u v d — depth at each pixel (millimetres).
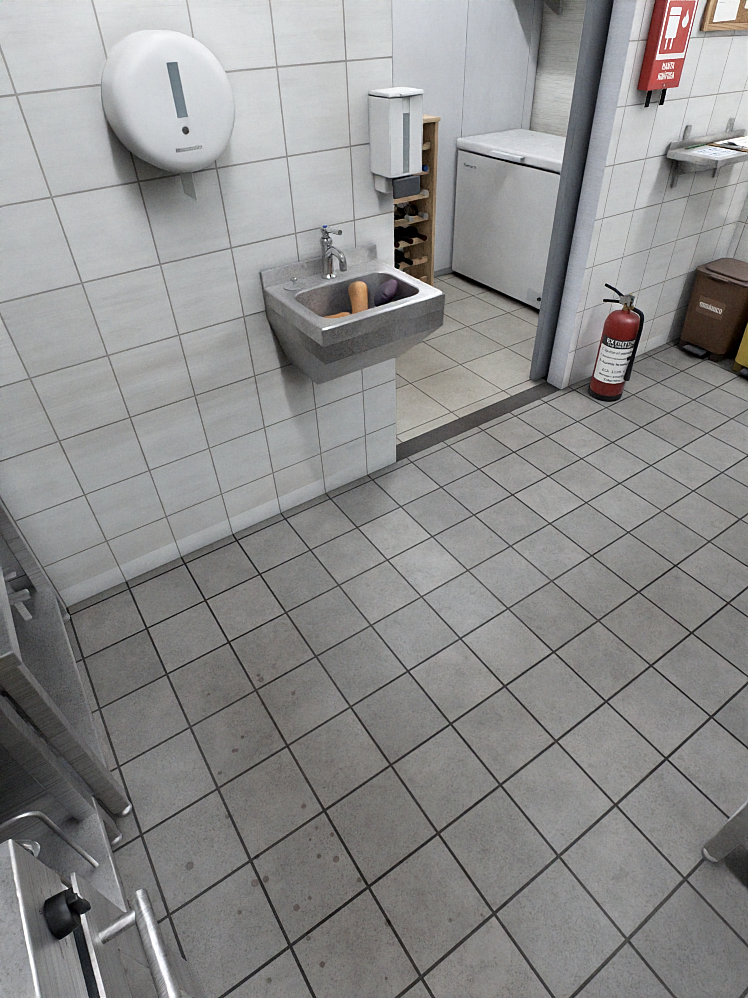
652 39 1969
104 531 1840
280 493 2183
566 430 2605
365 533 2144
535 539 2098
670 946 1187
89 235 1373
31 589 1757
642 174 2352
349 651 1762
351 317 1518
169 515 1950
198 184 1447
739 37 2235
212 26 1281
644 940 1197
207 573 2015
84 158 1283
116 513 1830
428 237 3479
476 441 2558
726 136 2494
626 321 2526
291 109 1473
